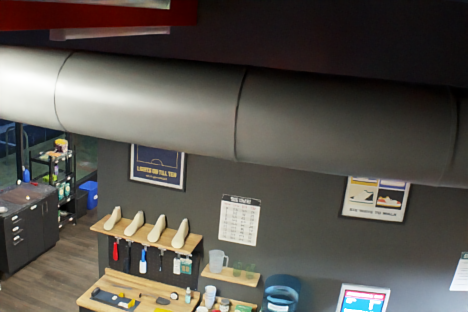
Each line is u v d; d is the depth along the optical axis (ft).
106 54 4.898
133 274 12.438
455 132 3.487
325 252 10.555
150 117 4.378
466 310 9.410
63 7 5.795
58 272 17.058
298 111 3.939
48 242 18.353
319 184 10.444
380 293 9.820
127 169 12.071
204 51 11.012
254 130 4.056
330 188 10.367
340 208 10.262
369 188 10.045
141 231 11.563
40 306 14.557
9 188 18.107
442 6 9.120
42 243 17.925
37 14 5.296
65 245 19.369
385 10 9.552
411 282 9.894
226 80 4.260
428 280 9.742
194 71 4.415
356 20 9.787
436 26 9.214
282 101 4.011
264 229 11.006
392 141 3.665
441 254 9.594
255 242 11.105
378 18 9.623
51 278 16.540
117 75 4.558
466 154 3.462
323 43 10.082
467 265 9.359
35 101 4.819
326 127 3.849
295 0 10.180
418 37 9.374
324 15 10.006
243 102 4.103
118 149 12.090
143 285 12.213
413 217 9.771
